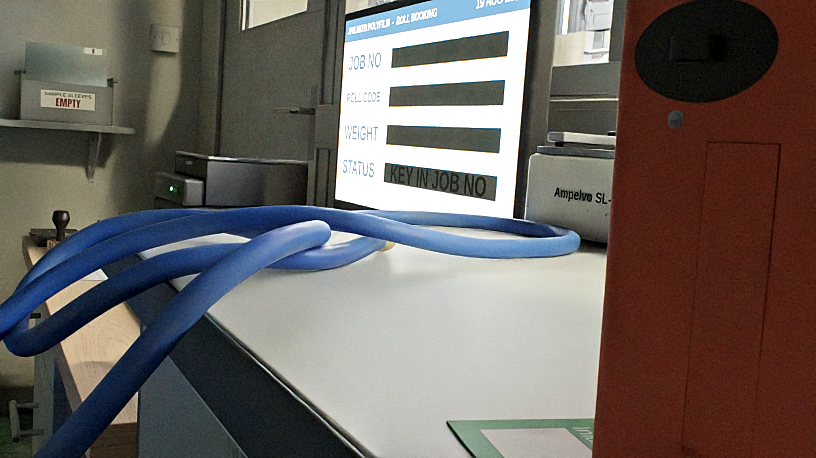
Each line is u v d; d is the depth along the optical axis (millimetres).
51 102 2433
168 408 450
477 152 882
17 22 2517
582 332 302
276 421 216
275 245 313
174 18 2733
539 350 270
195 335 296
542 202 633
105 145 2681
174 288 332
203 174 1365
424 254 483
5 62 2515
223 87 2568
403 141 1034
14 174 2566
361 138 1149
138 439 561
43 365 1268
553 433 188
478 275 418
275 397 217
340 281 372
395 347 260
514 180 820
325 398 204
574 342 285
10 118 2541
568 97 1053
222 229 420
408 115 1024
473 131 889
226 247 352
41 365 1300
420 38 999
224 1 2544
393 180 1058
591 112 936
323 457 187
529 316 324
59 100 2442
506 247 477
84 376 688
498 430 187
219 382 266
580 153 602
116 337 819
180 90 2772
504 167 836
